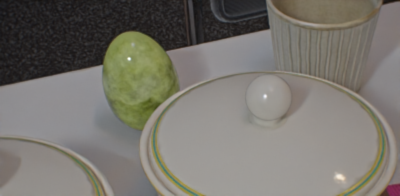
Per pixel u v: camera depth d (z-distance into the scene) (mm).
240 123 499
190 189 478
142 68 584
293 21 597
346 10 646
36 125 625
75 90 651
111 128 622
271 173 477
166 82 592
